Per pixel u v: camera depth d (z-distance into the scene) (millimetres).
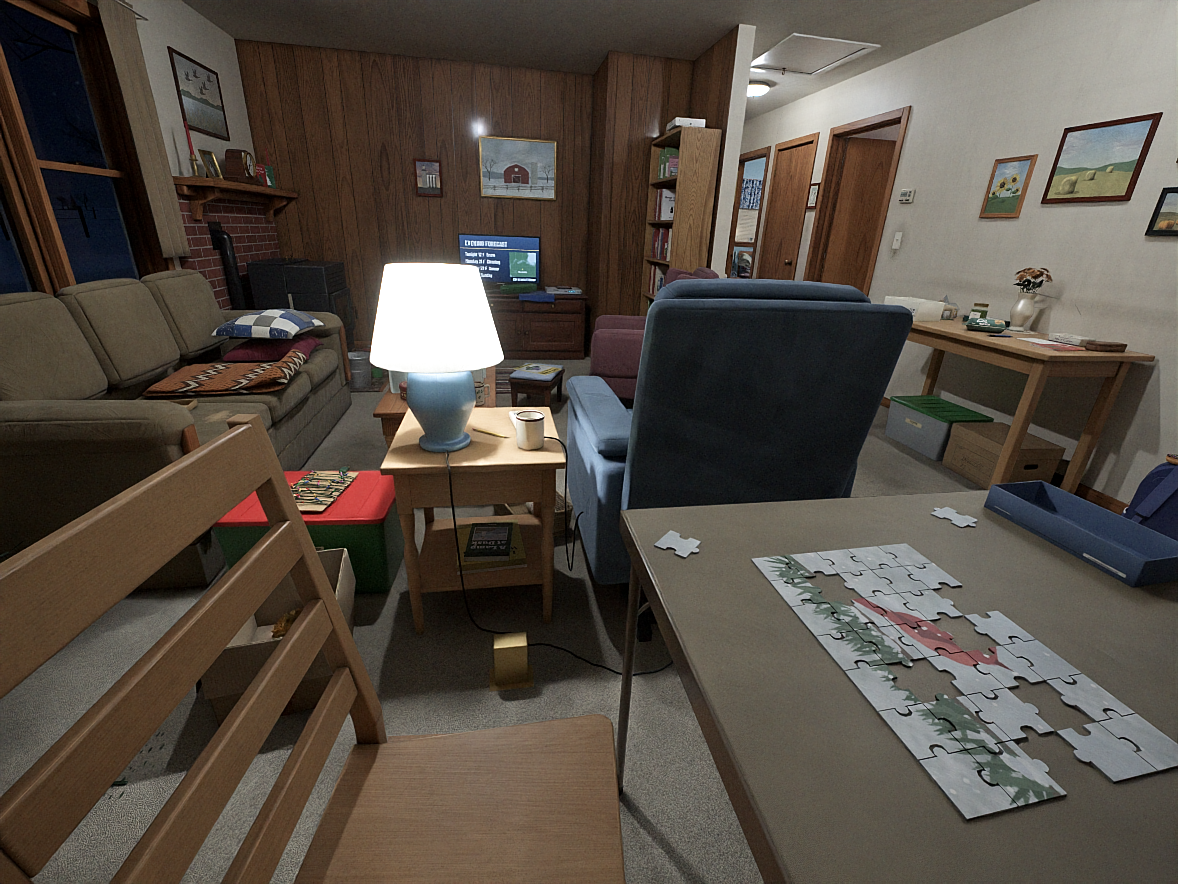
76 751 353
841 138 4590
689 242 3876
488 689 1423
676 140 4017
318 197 4592
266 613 1585
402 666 1482
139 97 2830
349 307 4450
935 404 3271
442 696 1394
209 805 457
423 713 1343
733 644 630
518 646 1394
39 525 1560
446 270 1234
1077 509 948
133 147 2914
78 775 353
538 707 1376
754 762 489
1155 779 489
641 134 4246
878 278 4115
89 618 375
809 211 4988
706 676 583
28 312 1762
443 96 4478
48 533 1574
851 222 4851
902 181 3839
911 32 3352
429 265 1417
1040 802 464
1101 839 436
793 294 1301
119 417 1504
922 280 3688
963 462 2885
